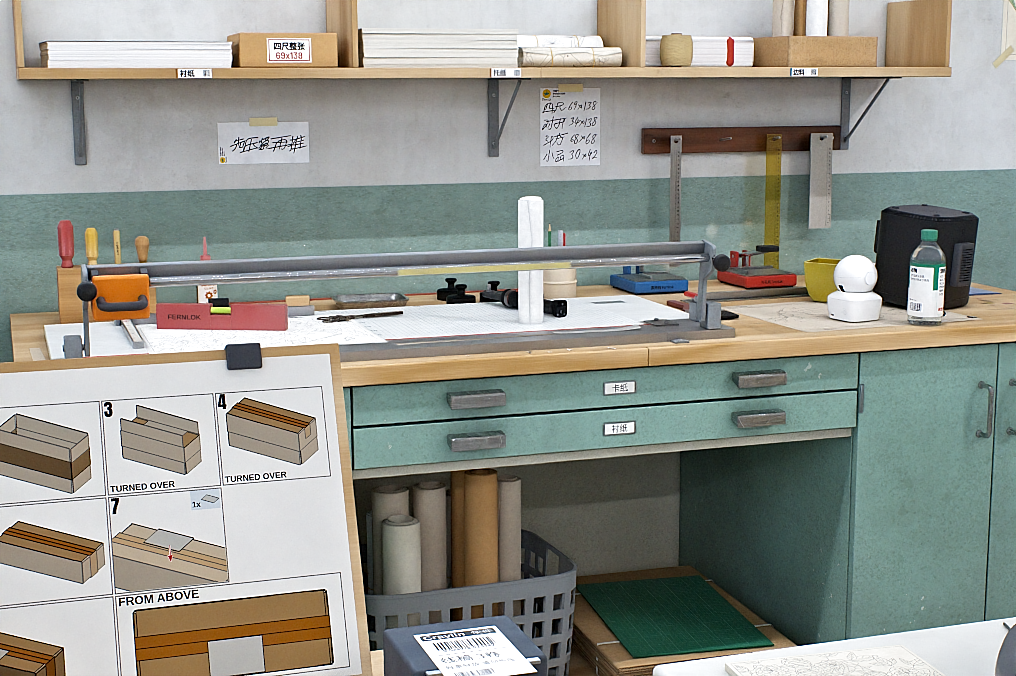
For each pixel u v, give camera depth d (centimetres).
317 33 309.1
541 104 352.4
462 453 270.4
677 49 334.4
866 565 301.5
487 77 319.5
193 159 329.4
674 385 281.7
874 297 305.8
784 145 371.9
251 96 331.2
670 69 332.3
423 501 302.5
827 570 309.8
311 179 338.2
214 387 138.7
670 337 283.7
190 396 137.9
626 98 359.0
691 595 338.2
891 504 301.1
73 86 318.6
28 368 134.3
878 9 376.5
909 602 306.2
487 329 287.5
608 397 277.8
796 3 357.1
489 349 272.7
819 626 314.2
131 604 132.3
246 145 332.4
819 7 350.6
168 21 323.2
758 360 286.5
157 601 133.0
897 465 300.1
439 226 349.2
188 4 323.9
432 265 264.6
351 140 339.7
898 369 296.6
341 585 138.1
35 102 317.2
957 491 305.6
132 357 137.2
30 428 133.1
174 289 332.3
